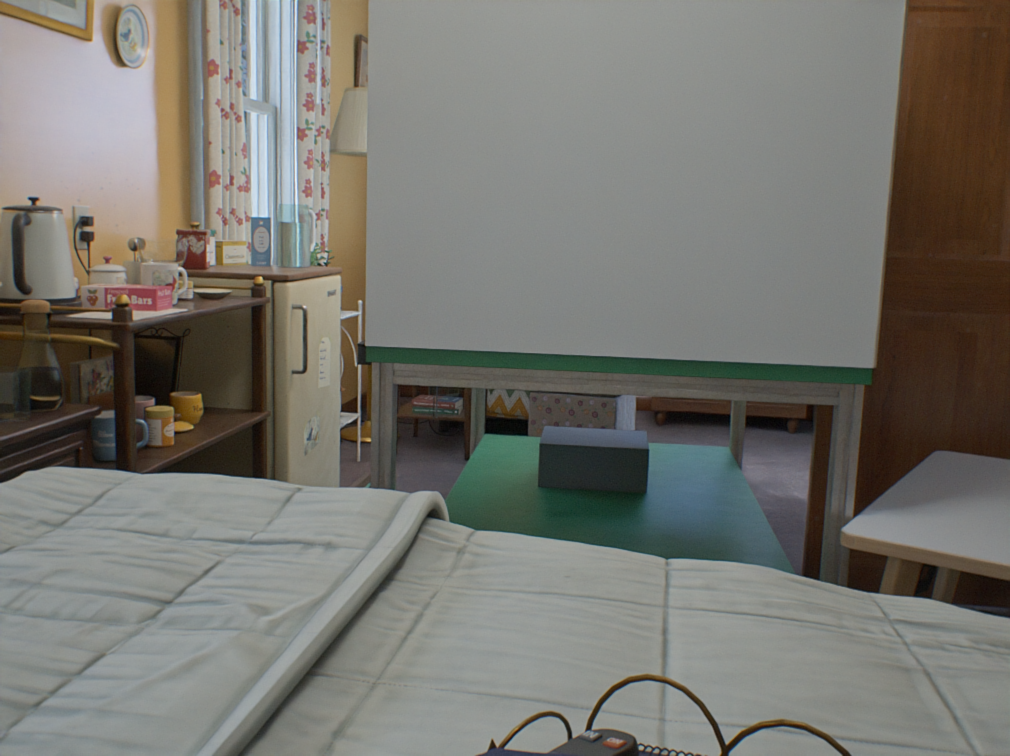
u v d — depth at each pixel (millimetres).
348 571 1032
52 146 2494
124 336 1992
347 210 4864
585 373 1978
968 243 2580
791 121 1850
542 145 1905
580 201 1913
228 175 3224
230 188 3274
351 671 880
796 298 1897
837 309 1892
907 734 796
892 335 2635
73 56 2561
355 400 5130
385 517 1187
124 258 2858
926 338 2626
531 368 1978
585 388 1982
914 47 2524
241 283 2746
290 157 4086
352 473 3962
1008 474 2357
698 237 1900
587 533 2521
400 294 1978
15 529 1127
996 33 2496
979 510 2042
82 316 2060
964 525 1934
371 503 1213
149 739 692
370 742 751
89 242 2633
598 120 1887
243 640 850
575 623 981
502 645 928
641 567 1154
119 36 2748
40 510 1188
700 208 1891
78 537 1100
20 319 2015
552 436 3025
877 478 2695
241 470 2828
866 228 1864
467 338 1977
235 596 944
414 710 805
